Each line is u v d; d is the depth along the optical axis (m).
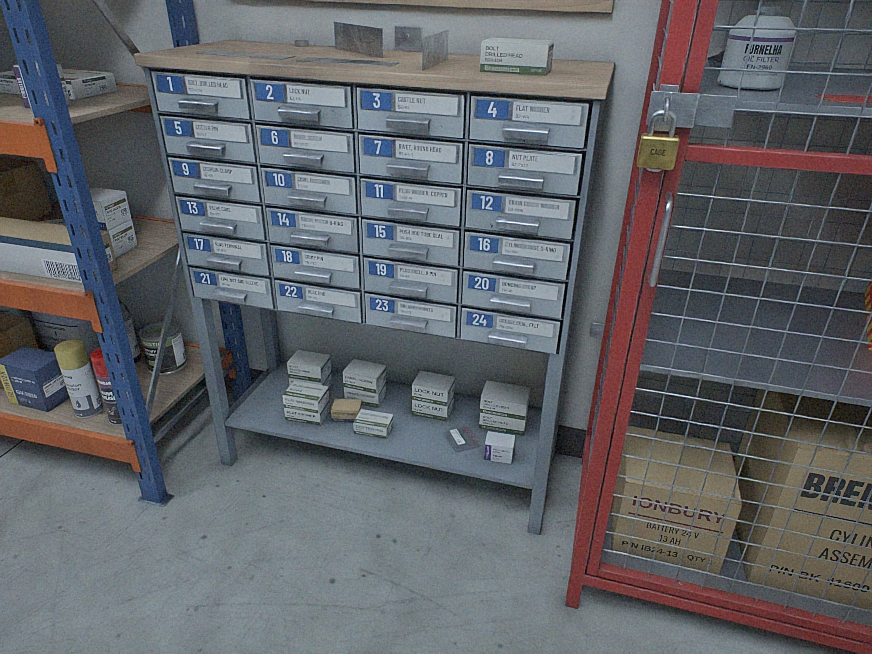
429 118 1.145
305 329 1.863
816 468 1.080
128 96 1.457
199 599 1.384
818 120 1.269
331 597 1.393
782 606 1.249
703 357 1.124
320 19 1.435
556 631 1.335
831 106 0.849
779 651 1.312
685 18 0.818
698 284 1.389
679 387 1.625
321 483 1.697
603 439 1.156
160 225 1.719
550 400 1.365
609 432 1.145
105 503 1.622
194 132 1.286
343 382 1.734
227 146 1.282
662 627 1.350
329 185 1.259
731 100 0.847
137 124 1.691
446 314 1.326
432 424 1.685
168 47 1.565
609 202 1.452
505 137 1.124
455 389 1.819
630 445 1.382
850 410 1.246
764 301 1.323
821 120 1.268
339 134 1.205
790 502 1.202
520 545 1.530
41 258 1.397
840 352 1.150
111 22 1.272
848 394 1.035
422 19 1.377
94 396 1.619
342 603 1.381
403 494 1.668
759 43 0.916
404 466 1.762
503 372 1.747
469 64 1.233
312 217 1.304
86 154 1.780
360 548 1.511
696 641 1.325
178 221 1.405
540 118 1.092
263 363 1.970
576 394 1.717
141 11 1.541
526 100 1.086
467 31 1.364
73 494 1.647
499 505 1.642
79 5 1.577
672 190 0.922
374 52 1.302
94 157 1.777
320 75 1.153
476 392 1.804
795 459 1.157
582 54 1.325
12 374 1.614
